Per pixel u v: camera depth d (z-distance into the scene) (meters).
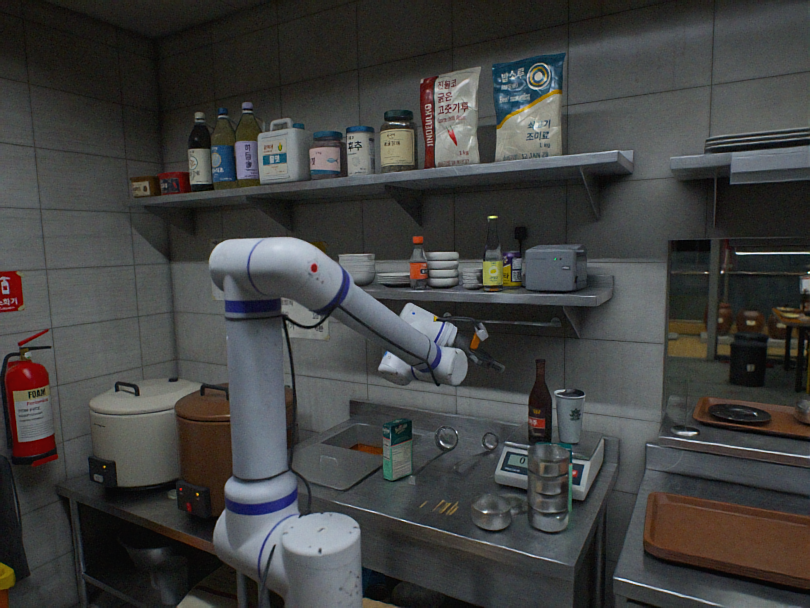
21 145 2.156
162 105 2.668
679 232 1.601
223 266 1.112
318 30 2.160
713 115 1.526
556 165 1.464
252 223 2.453
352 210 2.173
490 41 1.820
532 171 1.541
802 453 1.419
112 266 2.504
